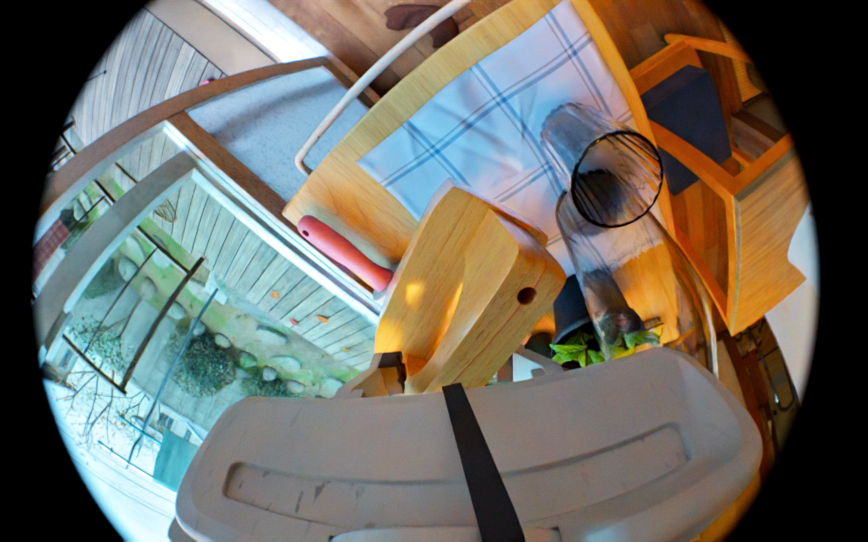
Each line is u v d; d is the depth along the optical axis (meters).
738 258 0.245
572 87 0.171
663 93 0.434
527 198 0.255
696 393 0.056
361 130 0.225
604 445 0.057
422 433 0.078
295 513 0.054
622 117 0.177
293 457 0.072
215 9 0.463
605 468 0.052
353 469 0.067
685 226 0.902
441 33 0.584
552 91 0.178
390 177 0.257
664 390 0.065
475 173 0.245
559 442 0.063
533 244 0.106
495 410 0.081
